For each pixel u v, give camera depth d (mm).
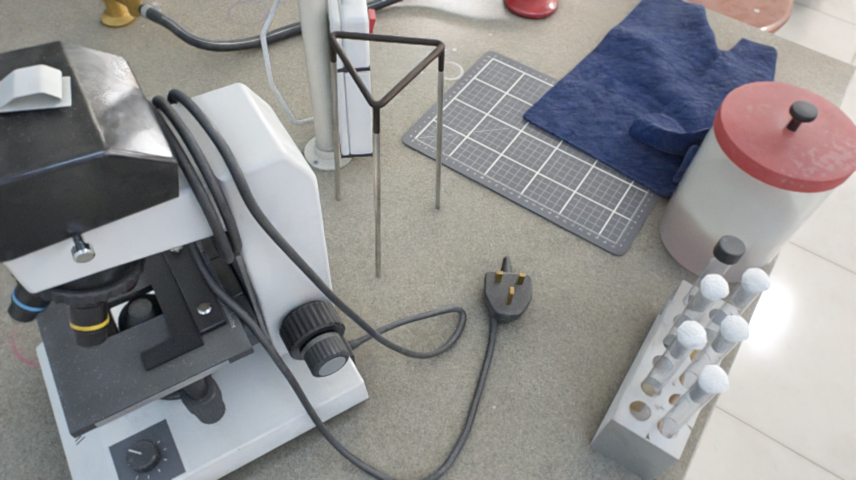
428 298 654
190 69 839
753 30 945
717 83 839
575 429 582
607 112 818
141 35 874
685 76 855
